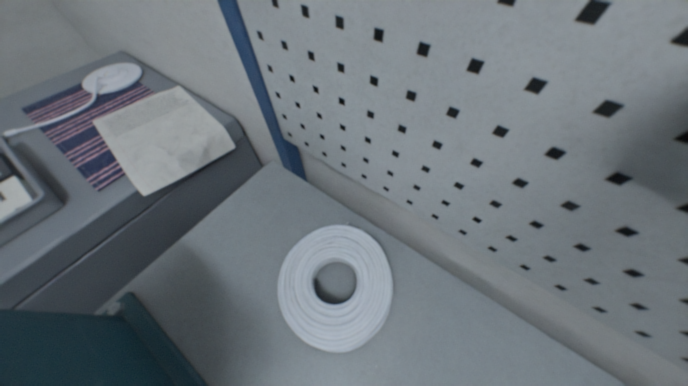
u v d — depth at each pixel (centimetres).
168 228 54.6
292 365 30.9
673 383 30.4
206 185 57.6
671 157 12.5
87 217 40.7
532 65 13.2
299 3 19.4
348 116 26.0
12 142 50.6
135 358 27.7
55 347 21.8
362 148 28.7
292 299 30.3
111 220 43.5
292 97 29.9
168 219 53.4
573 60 12.1
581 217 18.0
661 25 9.8
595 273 21.0
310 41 21.6
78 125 53.1
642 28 10.1
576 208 17.6
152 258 55.1
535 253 23.7
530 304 37.4
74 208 41.6
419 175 25.9
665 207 14.2
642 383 34.4
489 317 34.2
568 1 10.8
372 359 31.3
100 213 41.5
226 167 60.1
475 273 40.9
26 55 87.9
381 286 31.3
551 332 39.7
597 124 13.4
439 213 28.7
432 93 18.0
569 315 33.3
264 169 49.3
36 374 18.8
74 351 22.9
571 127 14.2
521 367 30.9
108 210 42.2
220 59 41.1
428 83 17.7
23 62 88.1
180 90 61.4
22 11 82.7
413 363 31.1
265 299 35.3
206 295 35.6
